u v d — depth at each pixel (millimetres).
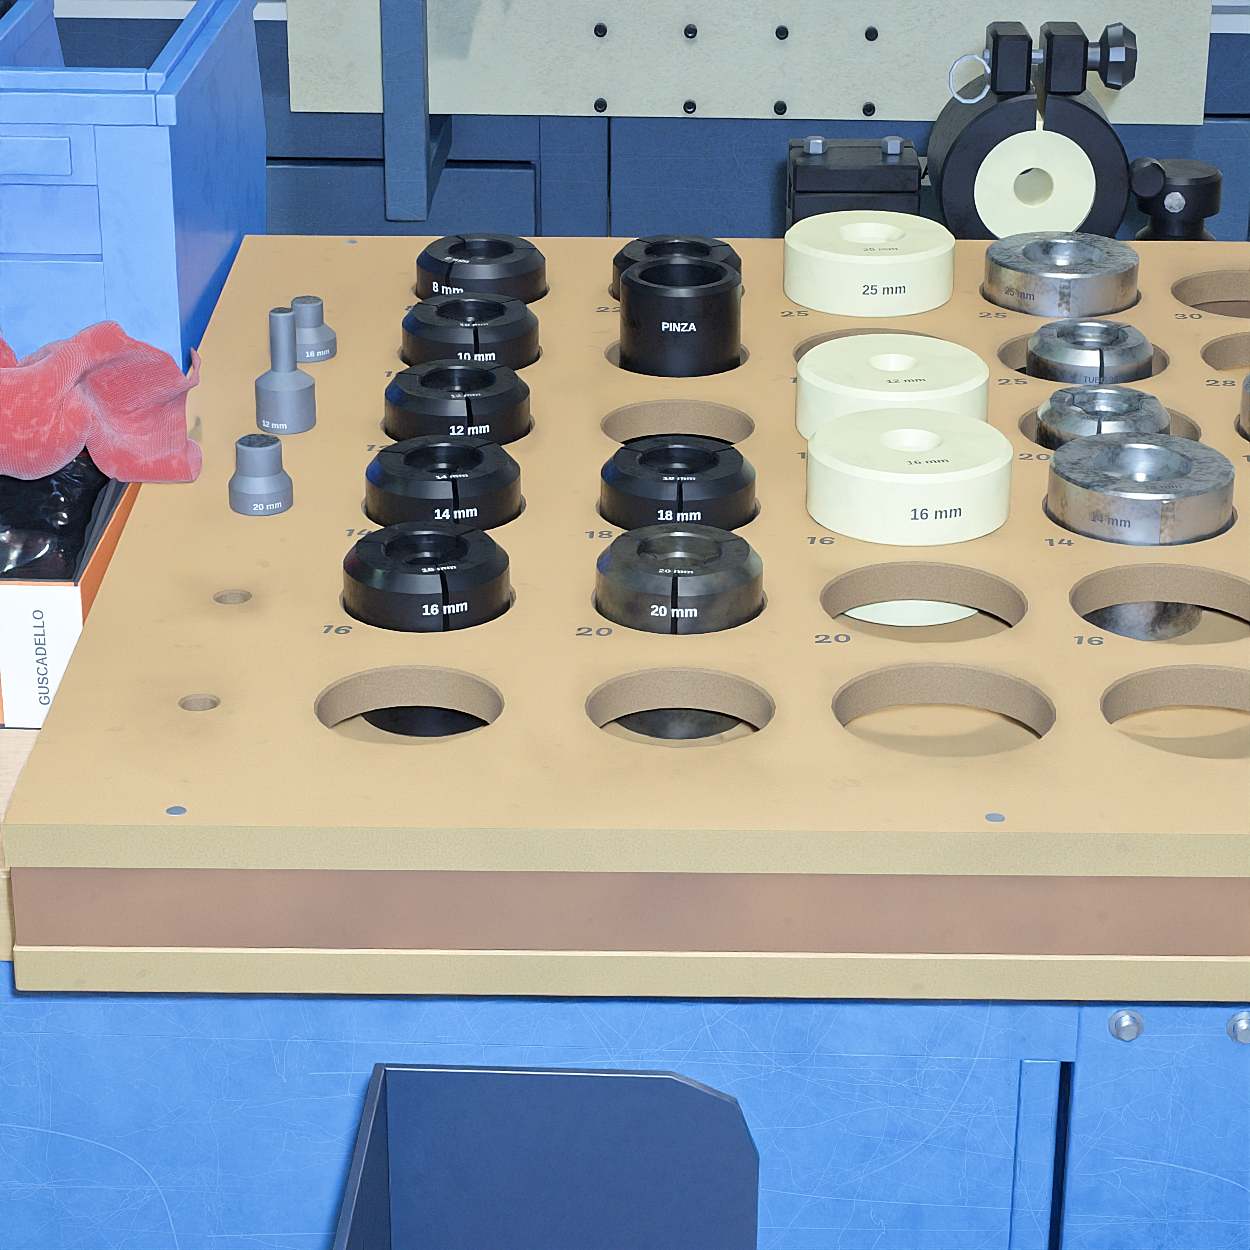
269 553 1362
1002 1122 1285
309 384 1493
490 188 3314
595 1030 1277
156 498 1420
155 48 3283
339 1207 1316
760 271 1728
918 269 1651
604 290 1696
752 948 1151
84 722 1209
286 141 3316
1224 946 1148
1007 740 1312
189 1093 1297
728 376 1571
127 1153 1310
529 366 1584
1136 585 1357
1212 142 3258
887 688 1260
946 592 1358
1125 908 1142
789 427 1505
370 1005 1277
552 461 1463
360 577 1293
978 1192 1299
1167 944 1148
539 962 1152
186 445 1441
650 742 1309
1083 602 1344
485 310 1610
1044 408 1503
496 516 1390
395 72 3022
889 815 1140
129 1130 1306
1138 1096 1275
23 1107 1304
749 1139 1079
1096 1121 1281
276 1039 1285
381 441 1486
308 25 3125
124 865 1139
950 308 1670
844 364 1490
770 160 3287
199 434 1494
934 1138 1290
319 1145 1304
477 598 1291
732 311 1577
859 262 1644
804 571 1345
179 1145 1307
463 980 1156
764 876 1139
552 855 1135
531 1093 1075
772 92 3130
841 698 1240
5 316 1613
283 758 1181
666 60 3122
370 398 1540
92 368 1435
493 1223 1097
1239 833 1129
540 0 3104
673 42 3115
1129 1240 1303
